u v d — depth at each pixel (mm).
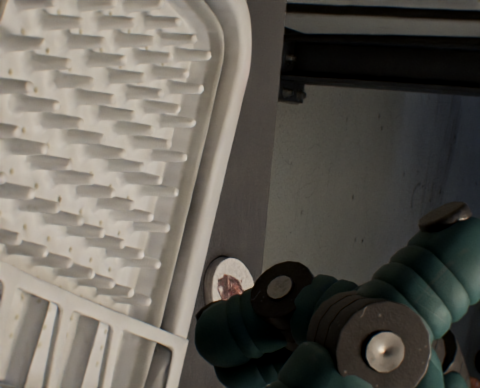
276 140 2942
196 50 723
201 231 732
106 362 630
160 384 701
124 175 677
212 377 942
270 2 973
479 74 2707
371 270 3947
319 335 140
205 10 723
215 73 750
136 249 658
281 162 2994
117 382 695
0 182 519
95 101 611
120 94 667
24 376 583
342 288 165
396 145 4081
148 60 671
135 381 691
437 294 137
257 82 965
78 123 577
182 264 726
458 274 137
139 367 693
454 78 2737
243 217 968
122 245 633
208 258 908
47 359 581
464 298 138
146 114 704
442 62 2751
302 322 166
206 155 748
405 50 2797
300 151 3124
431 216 143
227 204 932
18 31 565
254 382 185
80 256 645
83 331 649
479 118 5526
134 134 659
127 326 651
